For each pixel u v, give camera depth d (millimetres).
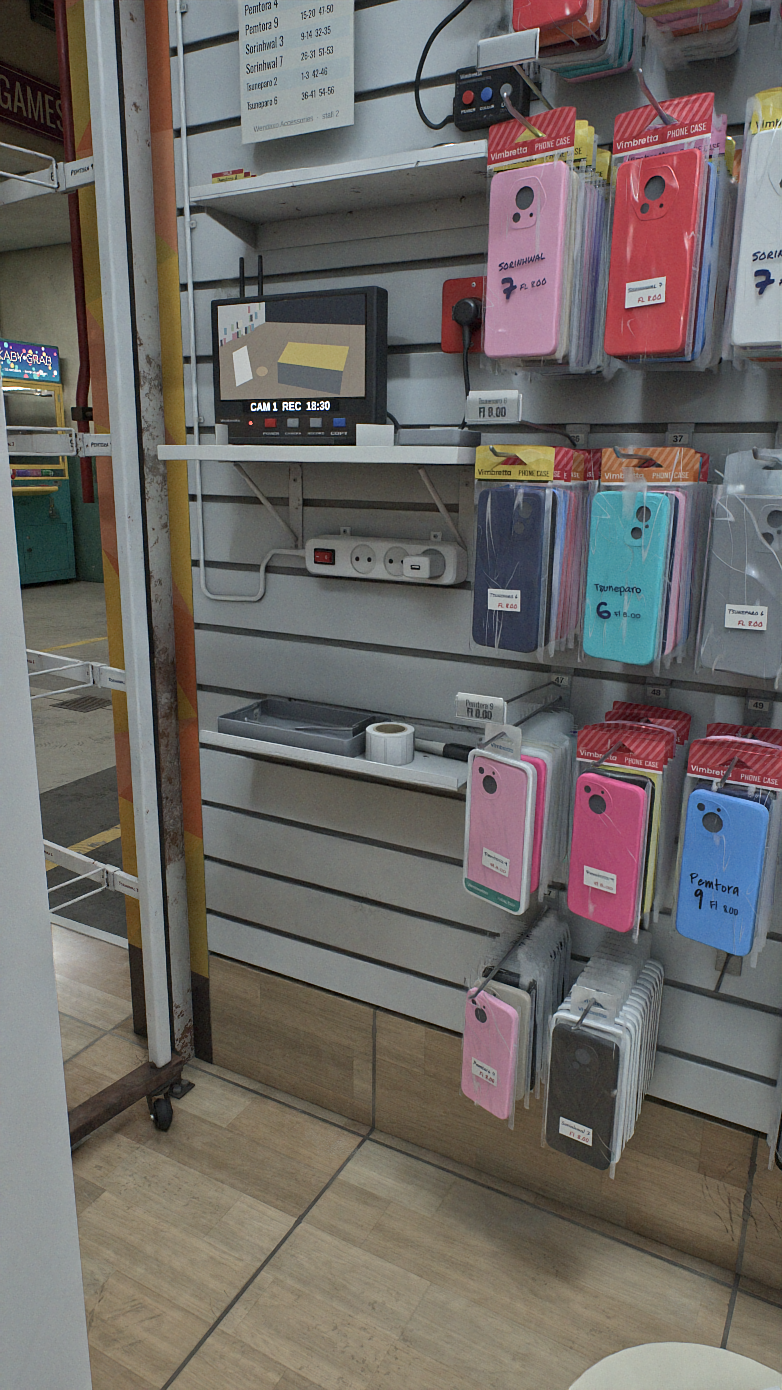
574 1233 1298
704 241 856
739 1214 1215
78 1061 1652
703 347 897
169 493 1416
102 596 7215
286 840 1454
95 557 7962
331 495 1279
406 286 1161
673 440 1045
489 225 901
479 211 1095
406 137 1120
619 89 997
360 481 1253
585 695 1164
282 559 1342
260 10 1132
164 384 1376
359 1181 1386
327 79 1110
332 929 1448
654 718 1080
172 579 1450
